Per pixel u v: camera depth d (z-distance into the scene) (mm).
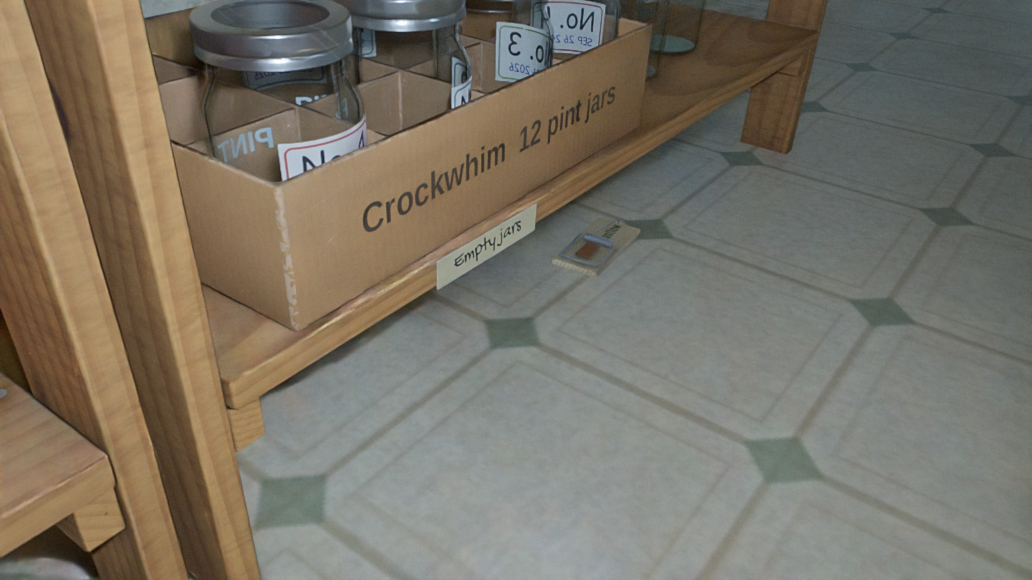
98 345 317
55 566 465
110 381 328
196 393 366
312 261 398
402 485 523
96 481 335
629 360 641
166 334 345
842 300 724
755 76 795
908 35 1450
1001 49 1391
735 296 724
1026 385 633
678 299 716
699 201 878
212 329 408
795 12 917
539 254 773
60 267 294
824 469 549
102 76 285
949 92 1201
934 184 934
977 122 1102
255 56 362
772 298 723
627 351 650
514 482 529
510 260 762
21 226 288
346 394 595
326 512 503
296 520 497
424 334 660
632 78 614
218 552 421
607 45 565
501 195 520
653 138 655
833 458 558
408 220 450
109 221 331
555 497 519
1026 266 785
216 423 382
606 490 526
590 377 621
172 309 339
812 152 1000
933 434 582
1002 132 1074
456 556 478
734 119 1085
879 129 1071
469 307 694
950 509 524
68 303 301
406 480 527
